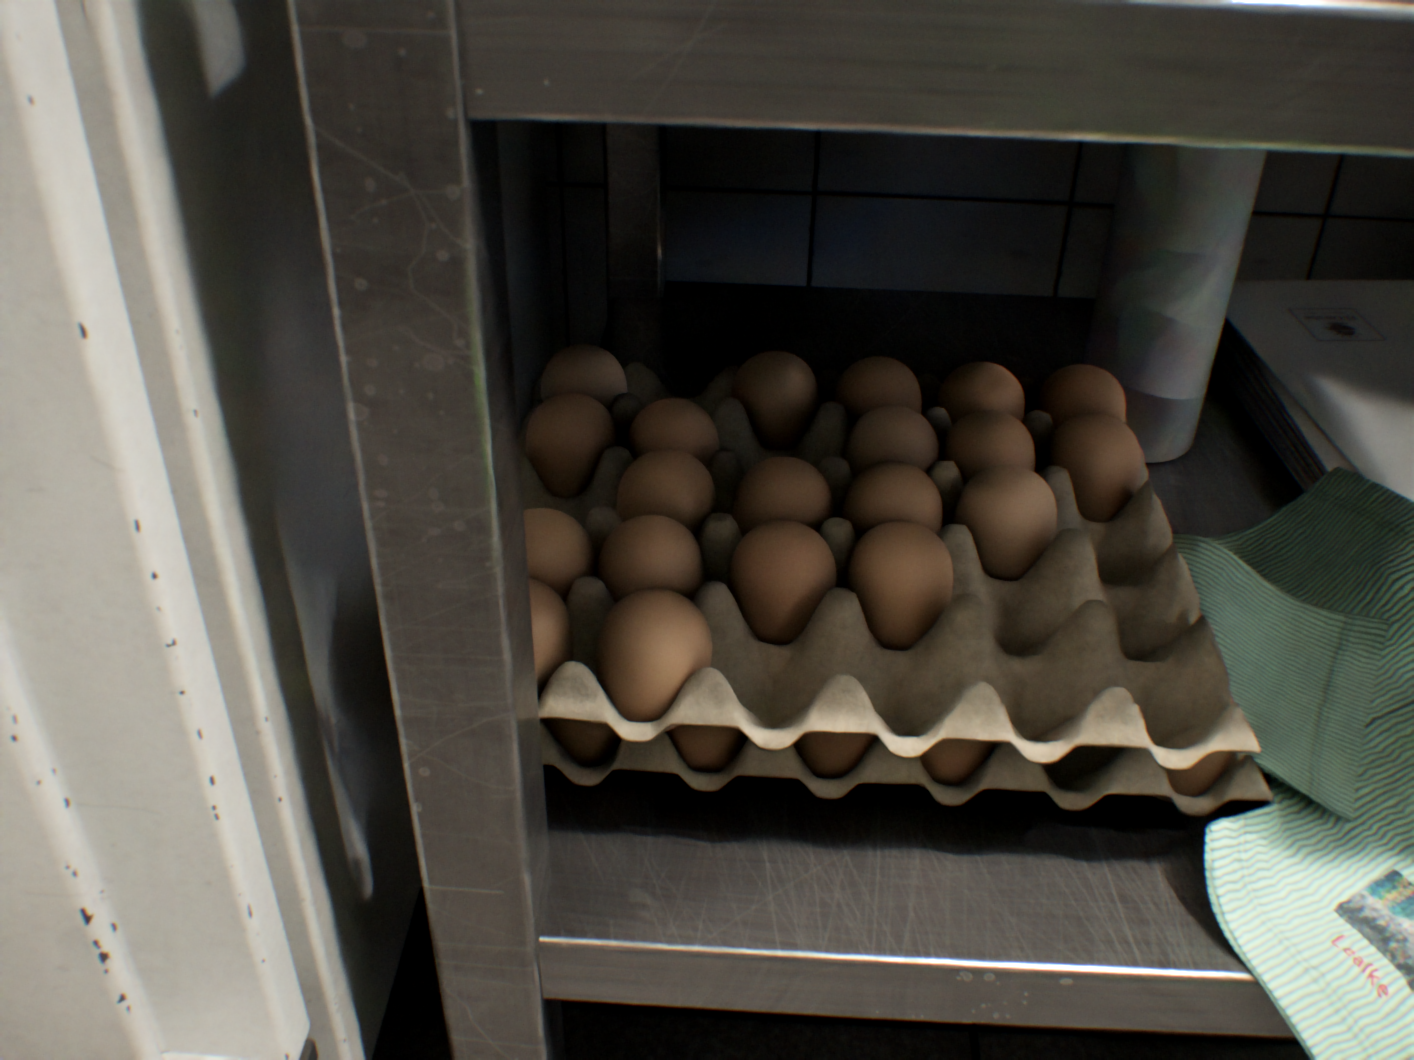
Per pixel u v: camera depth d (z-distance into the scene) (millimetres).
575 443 592
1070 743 472
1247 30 290
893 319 921
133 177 333
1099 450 584
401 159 315
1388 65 292
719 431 625
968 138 1003
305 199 453
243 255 401
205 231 372
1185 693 502
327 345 484
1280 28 289
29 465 341
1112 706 469
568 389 633
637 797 548
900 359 872
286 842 473
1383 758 566
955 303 944
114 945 407
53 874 380
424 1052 637
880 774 520
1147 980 479
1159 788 515
